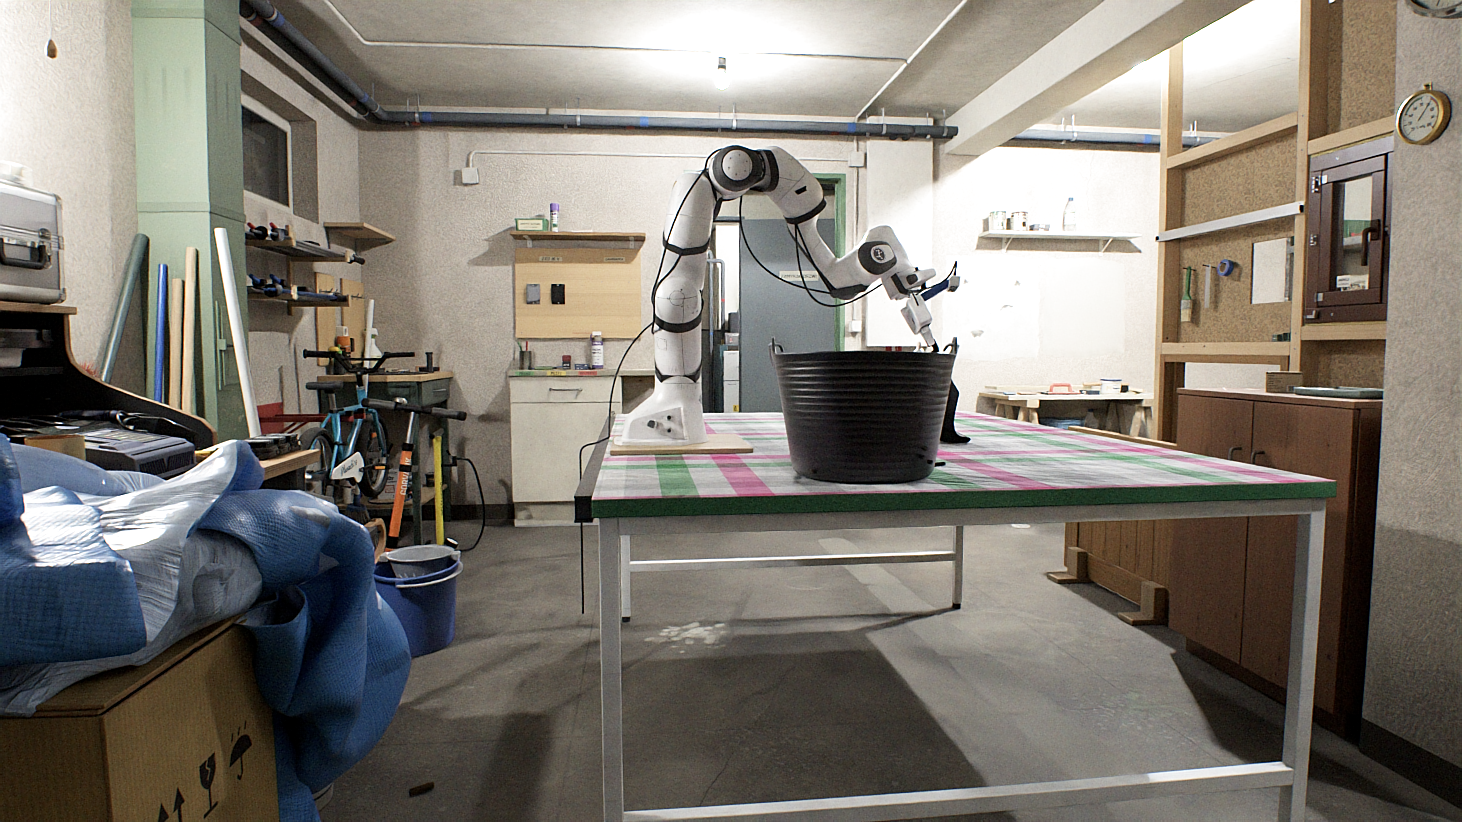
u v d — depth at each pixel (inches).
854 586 135.60
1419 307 71.29
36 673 24.04
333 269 165.84
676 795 71.71
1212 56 149.16
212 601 27.86
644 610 123.25
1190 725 84.20
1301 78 103.30
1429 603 70.45
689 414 75.82
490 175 183.82
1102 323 201.88
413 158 181.74
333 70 141.94
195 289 101.35
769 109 185.60
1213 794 70.84
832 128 182.54
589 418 178.90
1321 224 100.87
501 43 144.31
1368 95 96.46
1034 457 69.79
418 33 139.13
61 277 71.93
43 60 83.12
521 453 177.85
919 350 80.78
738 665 101.68
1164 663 101.17
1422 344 71.05
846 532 175.69
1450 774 68.18
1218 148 119.21
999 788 56.58
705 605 125.68
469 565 148.75
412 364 184.93
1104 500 54.62
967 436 86.72
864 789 72.61
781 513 52.49
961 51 148.56
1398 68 72.71
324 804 69.20
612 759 52.36
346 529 35.50
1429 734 70.26
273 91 138.20
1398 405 73.54
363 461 142.46
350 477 132.61
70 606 21.40
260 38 132.93
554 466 178.83
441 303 184.67
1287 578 85.62
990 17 132.95
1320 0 101.52
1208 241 125.85
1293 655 58.56
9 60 78.35
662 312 73.16
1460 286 67.42
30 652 21.07
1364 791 70.58
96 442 53.96
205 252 101.17
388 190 181.65
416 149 181.67
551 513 182.03
